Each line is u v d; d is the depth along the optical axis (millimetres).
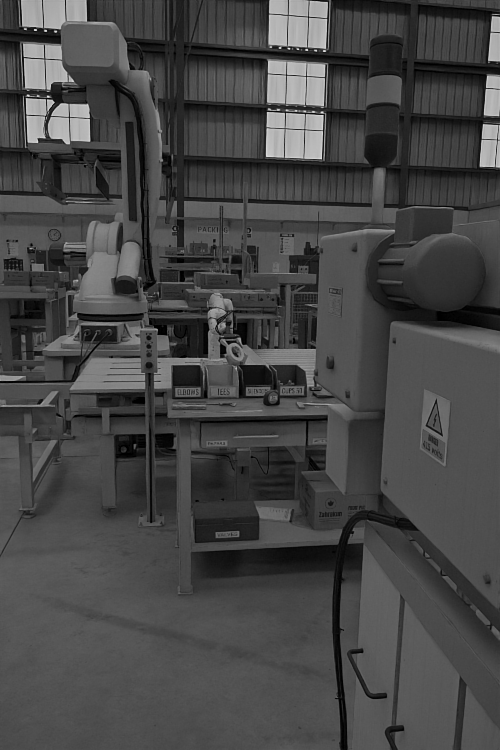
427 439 843
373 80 1061
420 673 1022
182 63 15661
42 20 15187
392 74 1098
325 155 16700
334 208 16935
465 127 17270
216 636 2404
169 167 6491
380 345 1031
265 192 16769
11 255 15895
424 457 855
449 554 783
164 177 16330
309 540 2767
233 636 2406
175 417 2495
